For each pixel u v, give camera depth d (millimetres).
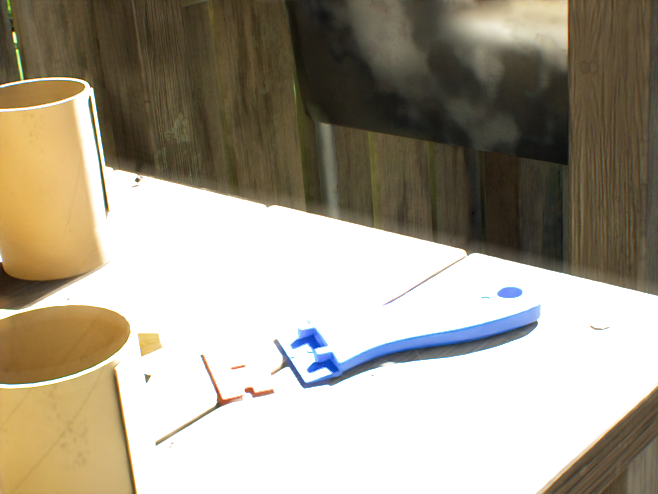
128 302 475
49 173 483
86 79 1171
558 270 2000
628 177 787
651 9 739
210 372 414
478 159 1739
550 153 938
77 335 342
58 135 480
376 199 1581
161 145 1120
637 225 796
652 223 801
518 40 915
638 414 377
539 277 465
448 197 1698
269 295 470
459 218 1731
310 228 533
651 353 402
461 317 421
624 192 793
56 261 497
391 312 431
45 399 296
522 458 349
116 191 604
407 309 432
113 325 334
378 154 1557
